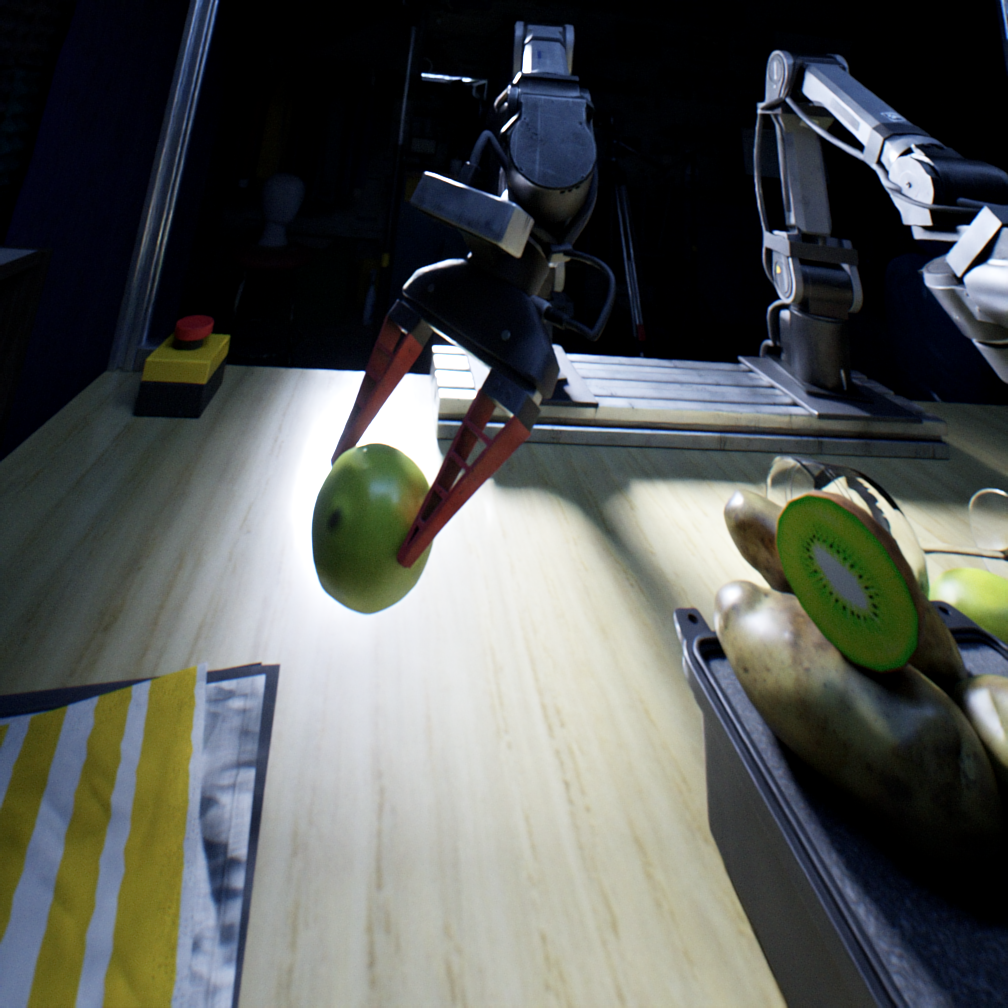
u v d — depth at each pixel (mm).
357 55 1951
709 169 3430
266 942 200
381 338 343
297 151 2649
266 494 428
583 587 371
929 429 585
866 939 169
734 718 230
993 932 176
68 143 1359
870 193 3739
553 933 210
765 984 202
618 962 204
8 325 857
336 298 2574
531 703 293
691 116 3496
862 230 4577
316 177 2586
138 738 256
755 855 215
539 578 374
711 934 214
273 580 352
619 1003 194
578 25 3530
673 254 2957
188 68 676
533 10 3510
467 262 356
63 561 350
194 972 190
